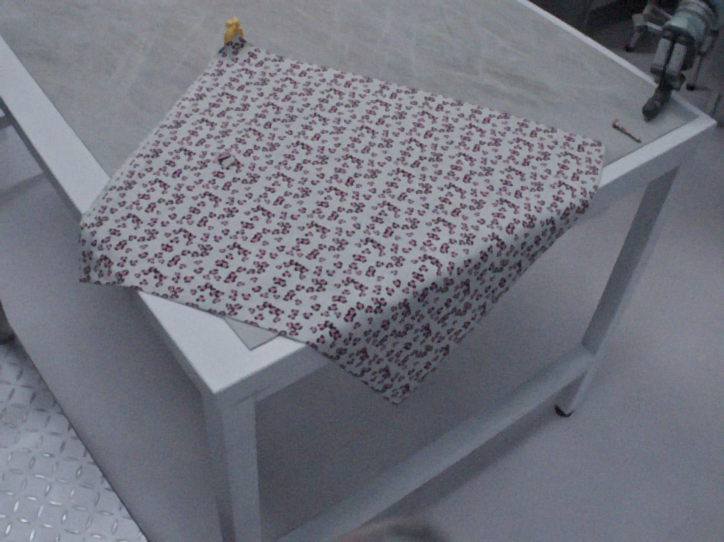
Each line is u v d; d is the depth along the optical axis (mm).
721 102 2530
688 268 1963
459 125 1029
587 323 1817
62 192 928
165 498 1460
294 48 1139
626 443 1597
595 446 1590
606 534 1453
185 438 1553
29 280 1806
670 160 1096
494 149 999
